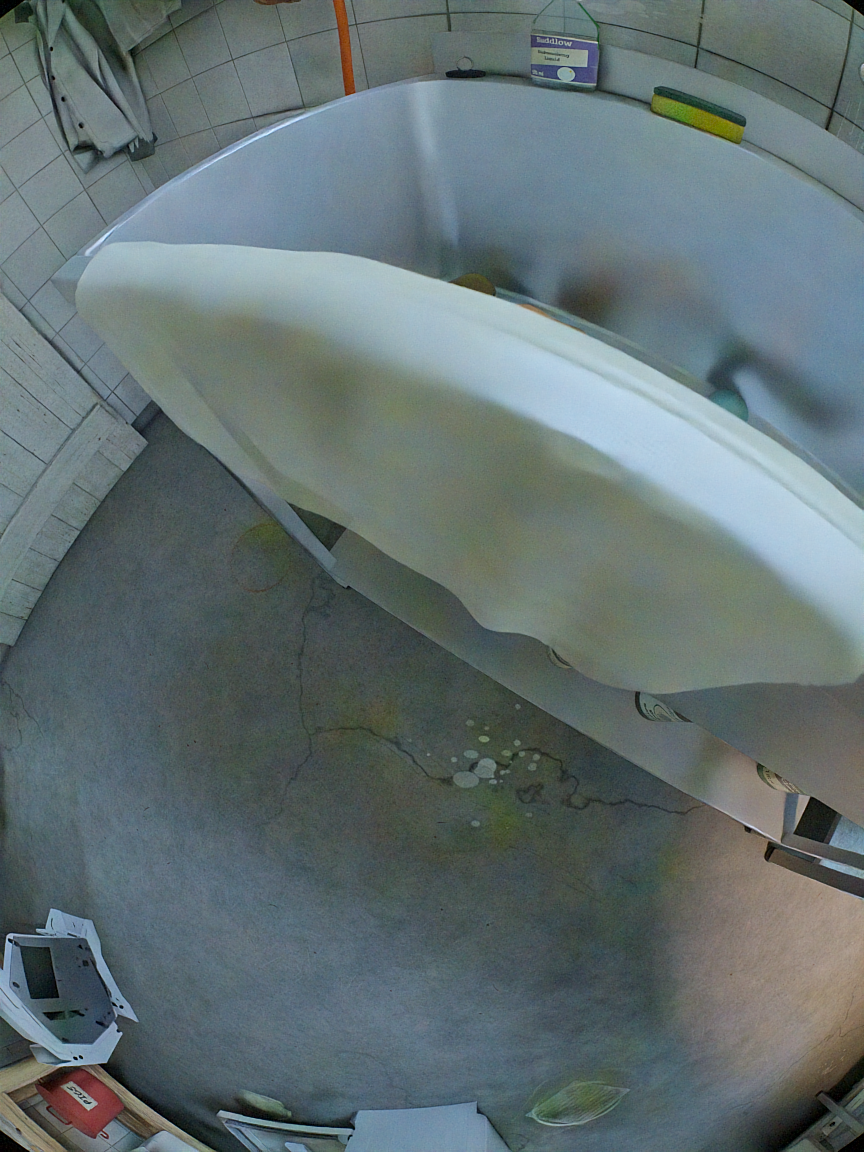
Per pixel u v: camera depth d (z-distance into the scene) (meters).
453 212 0.452
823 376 0.328
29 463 0.836
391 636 0.953
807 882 0.639
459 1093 0.544
